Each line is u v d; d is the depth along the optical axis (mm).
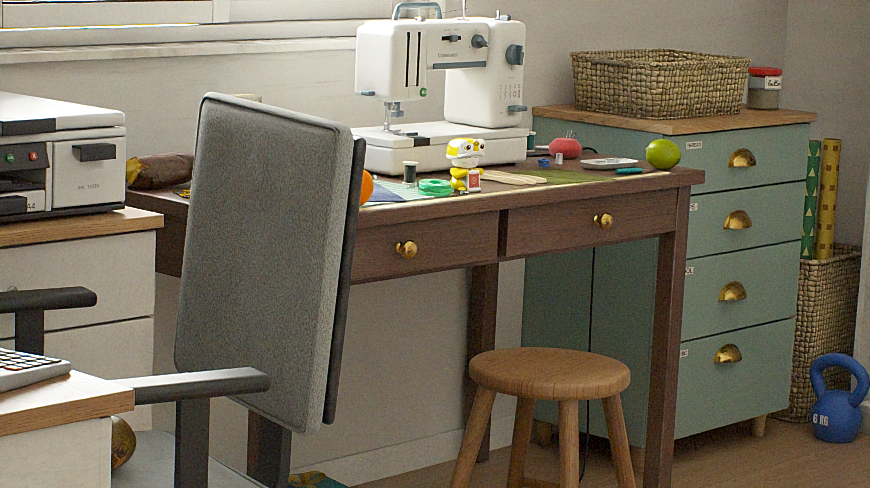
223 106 3051
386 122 4046
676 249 4290
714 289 4744
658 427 4360
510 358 3802
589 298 4719
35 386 2267
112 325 3395
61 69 3773
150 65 3926
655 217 4222
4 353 2342
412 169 3870
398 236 3662
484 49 4135
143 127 3936
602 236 4100
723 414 4850
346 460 4476
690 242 4645
